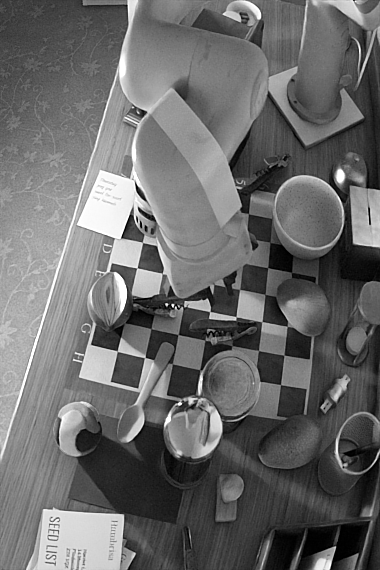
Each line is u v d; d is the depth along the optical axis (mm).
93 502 769
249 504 733
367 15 843
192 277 630
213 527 723
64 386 875
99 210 1048
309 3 971
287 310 853
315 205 958
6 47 2510
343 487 709
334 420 779
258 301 914
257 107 505
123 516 741
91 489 780
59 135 2192
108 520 740
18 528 756
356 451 687
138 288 955
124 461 798
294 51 1229
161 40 524
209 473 771
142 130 497
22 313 1803
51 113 2259
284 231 890
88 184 1085
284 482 741
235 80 485
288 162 1043
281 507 720
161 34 527
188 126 478
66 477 795
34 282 1860
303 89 1086
